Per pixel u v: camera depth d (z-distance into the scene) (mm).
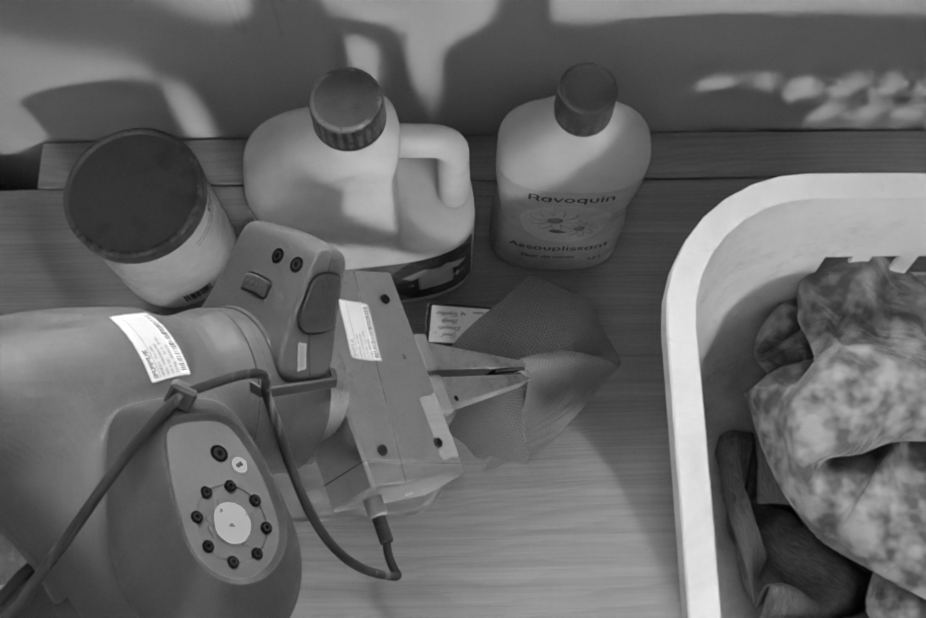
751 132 941
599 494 841
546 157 704
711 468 844
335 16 758
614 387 869
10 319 423
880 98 889
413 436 569
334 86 629
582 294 894
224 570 394
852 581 762
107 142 791
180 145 789
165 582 381
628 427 858
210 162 933
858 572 773
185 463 407
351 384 555
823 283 720
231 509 410
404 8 749
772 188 641
